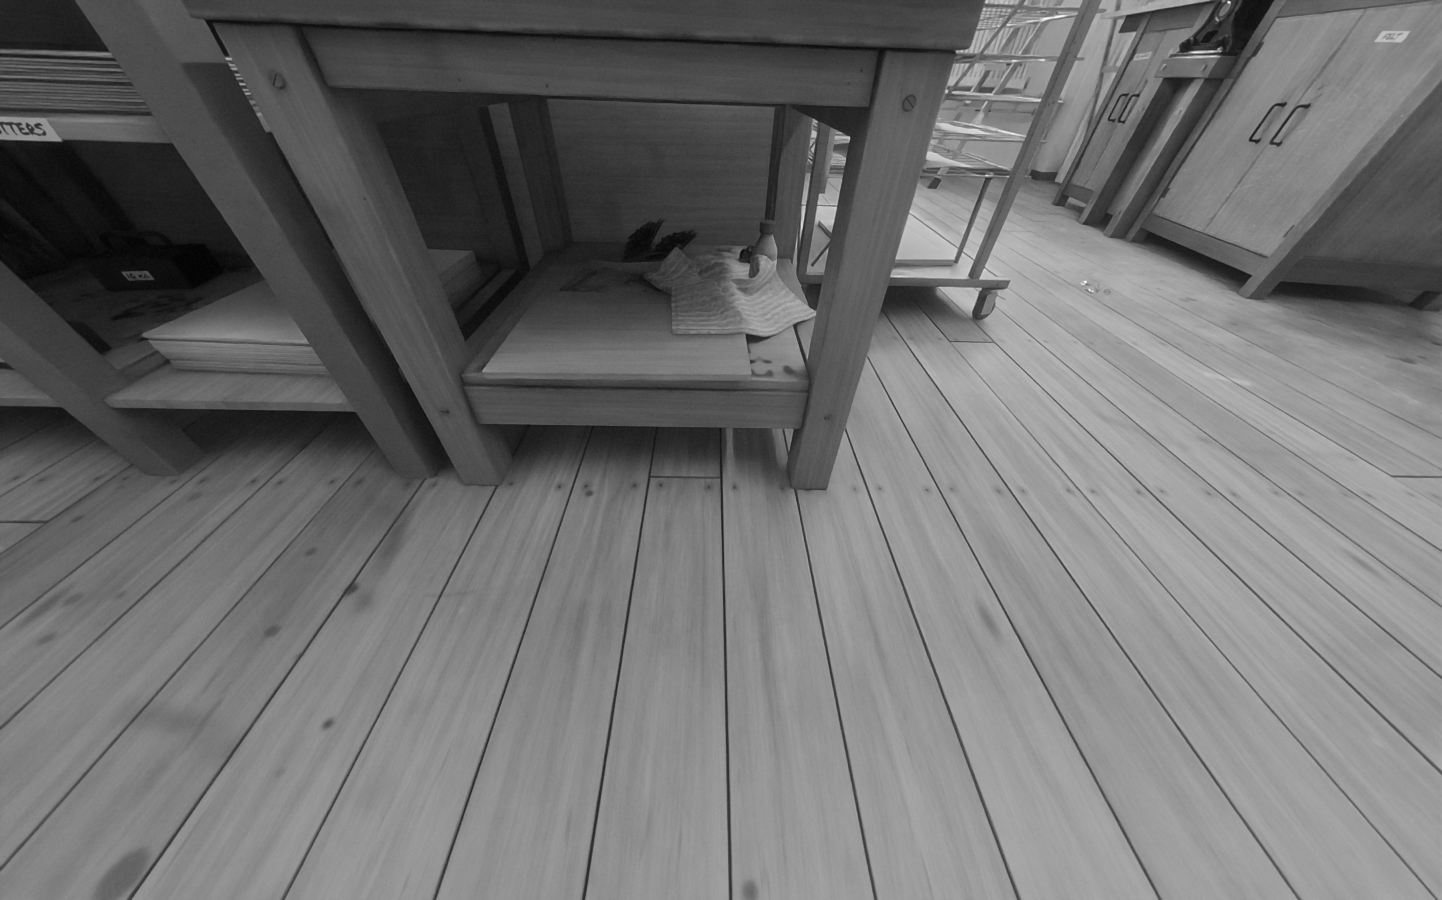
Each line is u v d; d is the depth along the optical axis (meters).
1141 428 0.985
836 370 0.630
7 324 0.590
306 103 0.418
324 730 0.496
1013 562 0.698
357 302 0.622
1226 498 0.822
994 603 0.642
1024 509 0.785
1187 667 0.579
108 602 0.603
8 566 0.640
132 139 0.464
